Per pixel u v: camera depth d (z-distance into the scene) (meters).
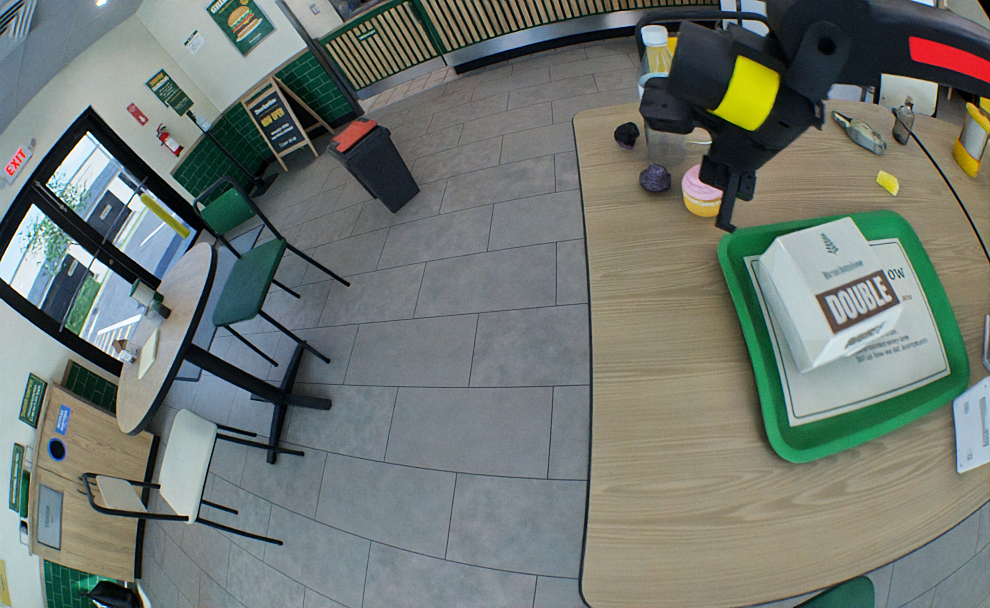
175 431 1.129
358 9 3.102
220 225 1.384
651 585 0.239
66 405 1.238
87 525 1.129
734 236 0.347
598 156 0.517
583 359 1.153
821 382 0.249
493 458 1.103
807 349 0.236
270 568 1.159
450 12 2.201
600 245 0.437
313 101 2.956
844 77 0.104
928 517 0.108
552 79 2.144
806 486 0.217
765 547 0.209
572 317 1.242
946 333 0.166
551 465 1.025
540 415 1.117
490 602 0.865
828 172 0.339
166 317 0.951
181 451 1.059
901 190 0.262
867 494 0.175
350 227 2.085
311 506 1.250
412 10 2.178
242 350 1.961
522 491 1.016
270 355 1.809
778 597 0.176
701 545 0.239
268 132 2.851
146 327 1.063
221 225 1.384
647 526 0.269
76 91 1.285
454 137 2.160
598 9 2.000
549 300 1.311
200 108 2.712
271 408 1.607
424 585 0.955
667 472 0.286
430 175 2.025
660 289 0.377
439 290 1.541
